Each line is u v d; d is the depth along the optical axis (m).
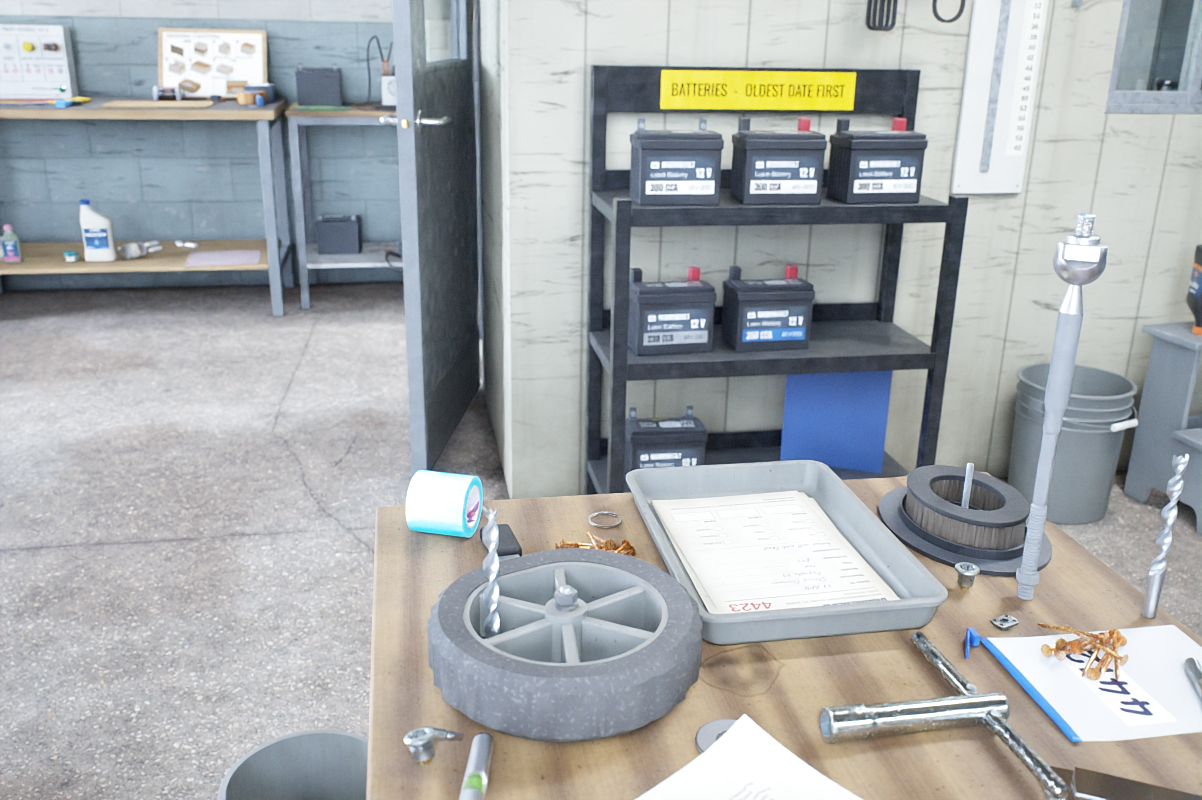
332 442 3.402
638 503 0.939
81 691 2.143
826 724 0.684
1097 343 3.163
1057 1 2.809
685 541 0.920
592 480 2.883
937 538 0.925
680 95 2.680
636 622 0.765
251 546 2.734
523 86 2.634
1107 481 2.935
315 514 2.915
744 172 2.541
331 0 4.968
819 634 0.788
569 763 0.654
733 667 0.755
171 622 2.389
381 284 5.374
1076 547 0.939
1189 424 3.134
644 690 0.658
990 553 0.903
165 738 2.011
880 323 2.962
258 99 4.476
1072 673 0.756
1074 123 2.927
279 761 1.642
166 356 4.199
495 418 3.430
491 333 3.449
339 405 3.720
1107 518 2.995
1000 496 0.957
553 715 0.648
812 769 0.646
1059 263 0.763
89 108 4.346
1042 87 2.877
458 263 3.422
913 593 0.836
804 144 2.534
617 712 0.656
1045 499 0.822
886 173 2.599
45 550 2.691
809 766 0.648
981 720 0.689
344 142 5.180
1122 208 3.036
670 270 2.853
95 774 1.913
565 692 0.642
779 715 0.704
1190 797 0.630
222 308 4.884
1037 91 2.878
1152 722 0.704
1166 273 3.130
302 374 4.027
